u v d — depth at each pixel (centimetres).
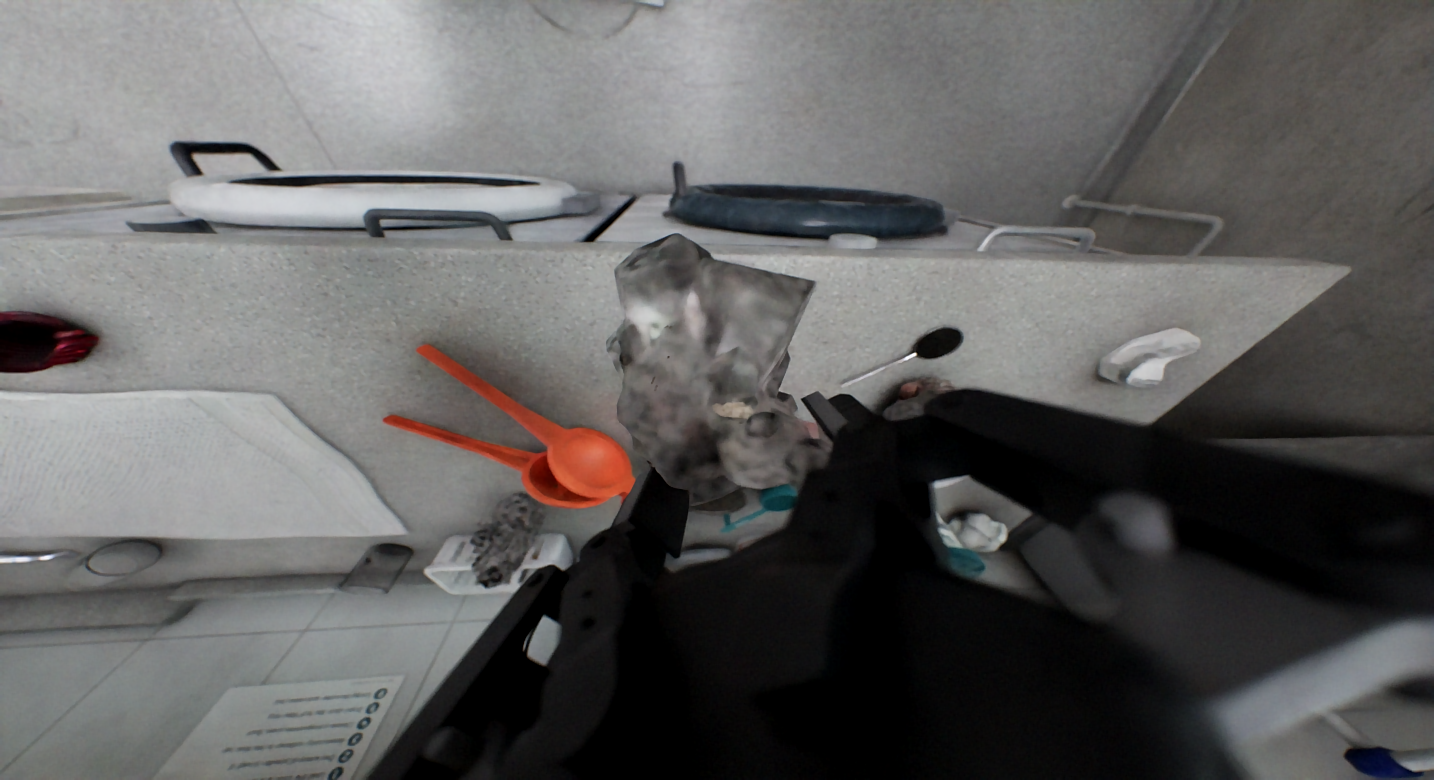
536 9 73.5
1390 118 59.6
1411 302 58.3
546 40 76.7
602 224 57.4
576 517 51.9
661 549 11.1
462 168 91.5
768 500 49.7
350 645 55.1
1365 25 61.6
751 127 89.5
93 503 41.8
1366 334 62.2
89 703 48.5
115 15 70.5
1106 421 5.3
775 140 91.7
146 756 44.5
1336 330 65.1
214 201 42.1
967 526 55.4
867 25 78.2
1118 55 84.4
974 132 93.3
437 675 52.4
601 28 76.0
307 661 53.2
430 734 6.4
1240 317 33.9
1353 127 63.0
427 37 75.3
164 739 45.8
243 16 71.6
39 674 50.8
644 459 43.3
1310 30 67.1
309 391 32.9
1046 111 91.1
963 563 43.6
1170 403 42.4
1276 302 33.0
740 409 11.3
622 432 39.7
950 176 100.1
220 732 46.5
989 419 6.6
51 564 51.6
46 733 45.9
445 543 52.0
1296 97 68.8
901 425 8.7
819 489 6.5
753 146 92.3
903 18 77.9
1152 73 87.2
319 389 32.8
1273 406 72.3
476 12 73.3
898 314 31.2
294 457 38.4
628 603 6.6
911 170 98.5
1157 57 85.1
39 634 54.8
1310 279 31.5
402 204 44.4
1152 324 33.8
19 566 51.4
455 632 57.0
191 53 74.7
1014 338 33.9
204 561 53.9
